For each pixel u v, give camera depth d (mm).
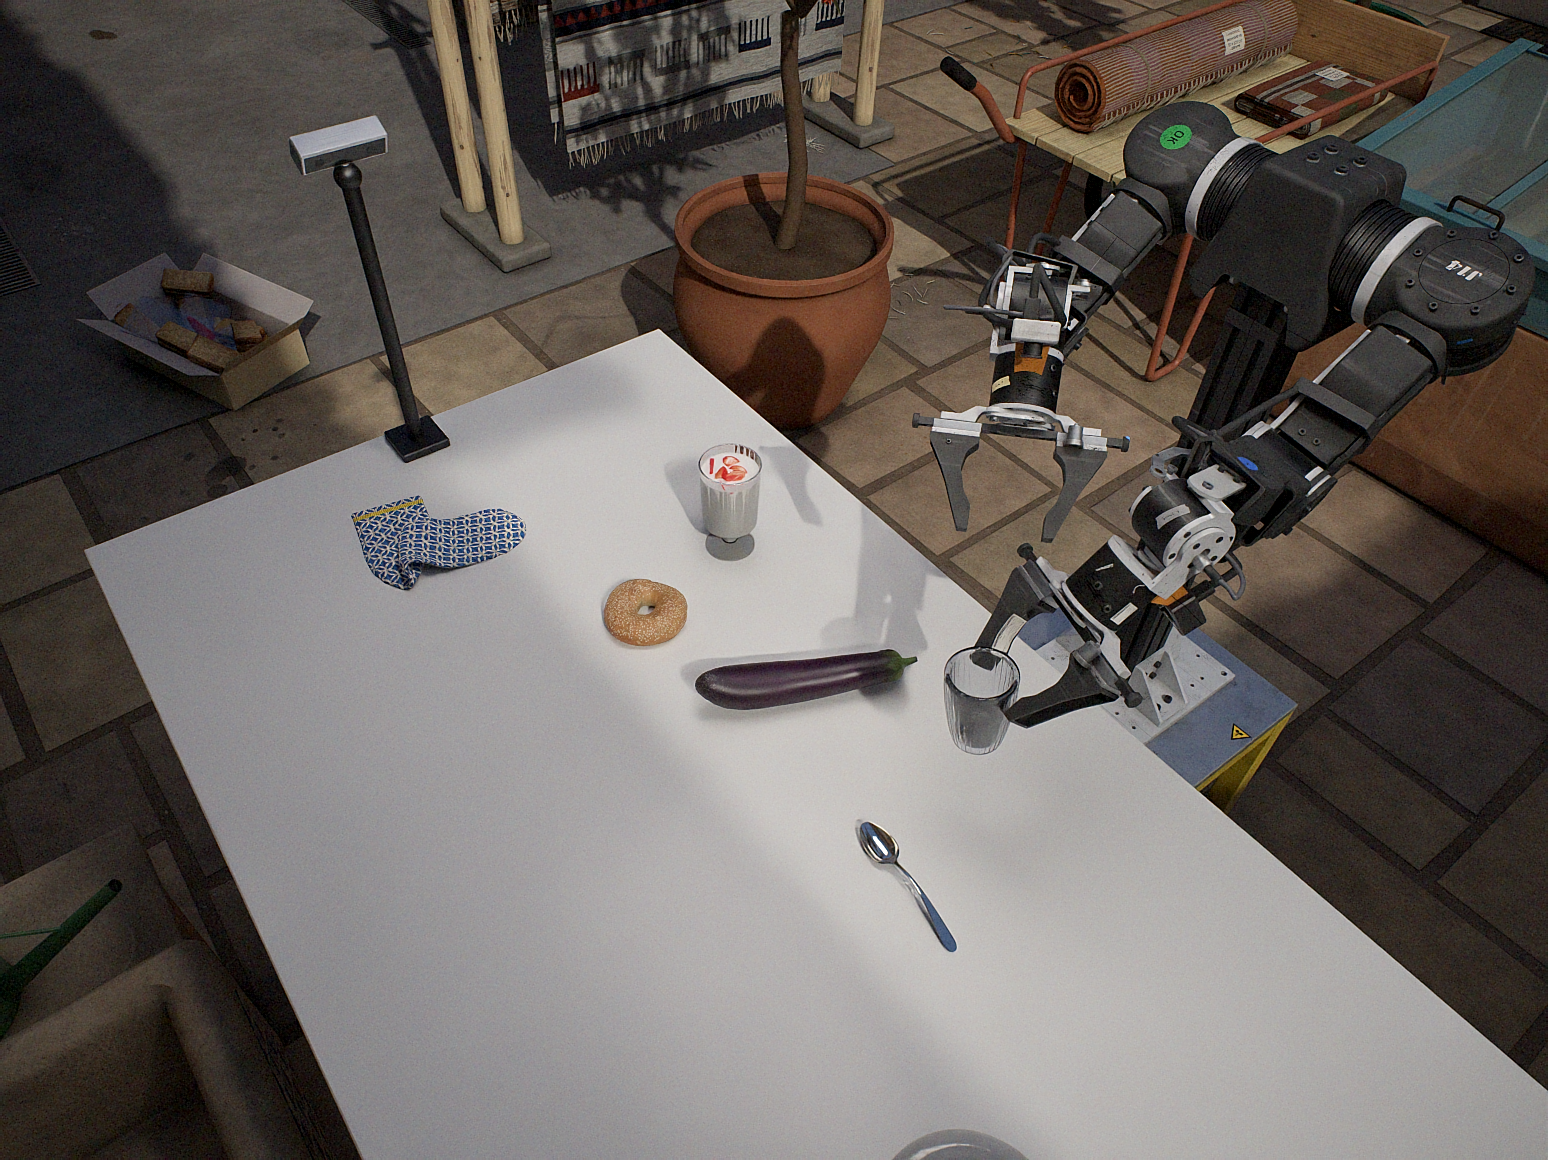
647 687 1105
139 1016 1071
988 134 3830
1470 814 1977
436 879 954
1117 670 820
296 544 1230
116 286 2754
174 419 2640
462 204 3292
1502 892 1867
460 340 2898
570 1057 854
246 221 3288
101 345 2839
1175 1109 839
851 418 2714
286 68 4052
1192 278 1116
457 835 984
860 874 968
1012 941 929
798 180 2339
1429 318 935
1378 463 2583
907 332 2978
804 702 1097
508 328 2948
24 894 1306
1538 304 2168
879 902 950
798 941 924
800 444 2644
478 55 2761
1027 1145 819
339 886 947
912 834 997
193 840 1870
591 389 1440
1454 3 4855
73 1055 1044
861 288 2382
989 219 3415
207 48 4159
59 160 3519
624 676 1114
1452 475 2457
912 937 929
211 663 1111
